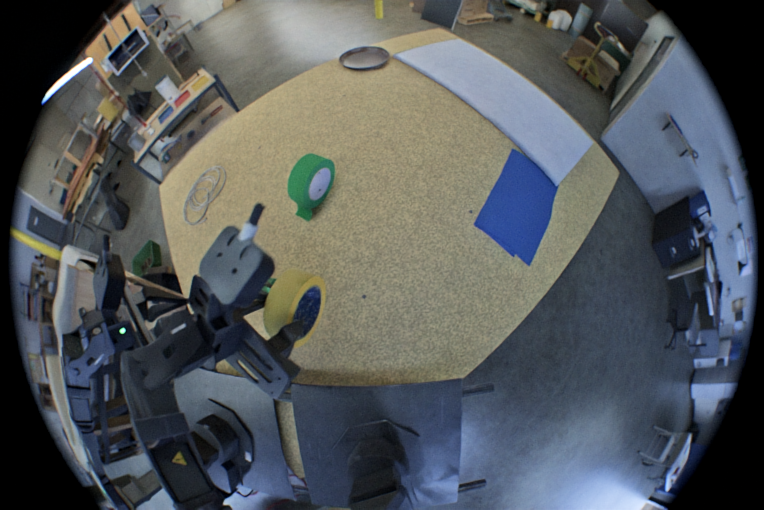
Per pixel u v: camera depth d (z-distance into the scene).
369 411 0.441
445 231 0.554
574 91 1.961
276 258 0.550
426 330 0.504
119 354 0.623
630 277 1.377
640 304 1.309
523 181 0.581
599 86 2.103
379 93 0.673
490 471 1.109
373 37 2.161
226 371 0.486
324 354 0.497
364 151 0.613
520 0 2.539
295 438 0.447
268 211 0.581
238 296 0.138
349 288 0.530
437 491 0.380
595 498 0.781
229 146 0.649
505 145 0.614
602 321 1.315
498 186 0.578
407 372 0.484
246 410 0.439
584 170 0.598
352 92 0.679
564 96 1.906
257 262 0.143
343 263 0.543
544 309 1.369
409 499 0.356
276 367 0.177
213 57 2.468
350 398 0.449
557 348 1.300
